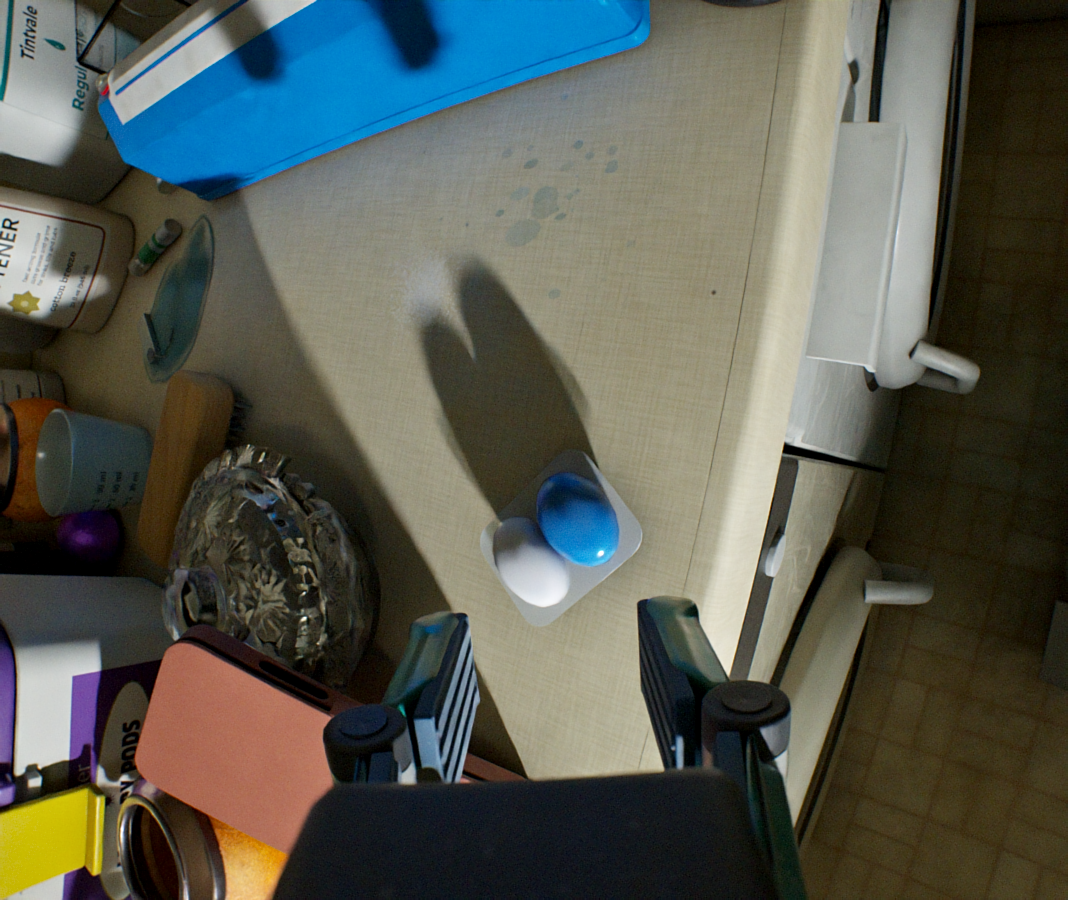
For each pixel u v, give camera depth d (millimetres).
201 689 232
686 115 232
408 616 287
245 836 255
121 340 459
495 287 274
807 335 340
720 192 224
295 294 345
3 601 302
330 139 325
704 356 224
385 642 293
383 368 305
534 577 232
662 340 232
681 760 115
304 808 239
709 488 220
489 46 249
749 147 219
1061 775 813
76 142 431
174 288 418
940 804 892
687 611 146
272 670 243
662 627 139
